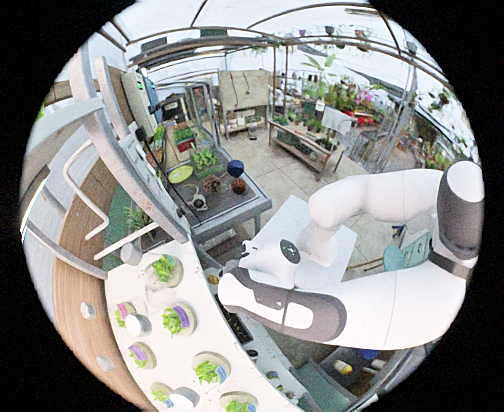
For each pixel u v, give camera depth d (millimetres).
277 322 126
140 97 230
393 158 2750
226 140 2991
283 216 699
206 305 269
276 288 158
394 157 2812
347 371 275
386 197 172
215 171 937
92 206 224
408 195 126
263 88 2362
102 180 463
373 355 293
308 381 331
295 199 767
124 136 195
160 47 805
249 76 2023
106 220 283
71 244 166
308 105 3260
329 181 2005
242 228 1312
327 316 93
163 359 146
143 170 221
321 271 509
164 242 629
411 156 3217
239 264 380
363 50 731
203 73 3222
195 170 915
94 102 57
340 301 99
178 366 142
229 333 225
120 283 270
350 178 316
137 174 193
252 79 2101
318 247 489
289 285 254
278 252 274
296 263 269
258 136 3053
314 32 1400
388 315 55
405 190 132
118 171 146
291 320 115
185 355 171
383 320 56
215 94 4144
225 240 1222
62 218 164
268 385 120
